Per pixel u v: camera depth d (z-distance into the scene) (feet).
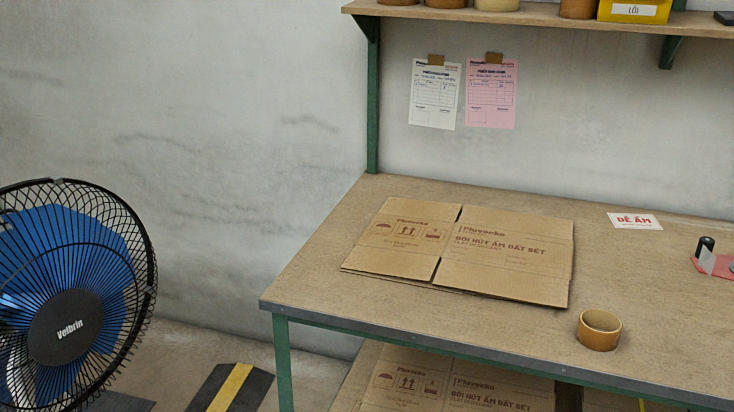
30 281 2.985
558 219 5.725
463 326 4.413
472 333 4.344
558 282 4.805
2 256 2.837
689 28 4.527
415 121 6.437
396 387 6.296
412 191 6.368
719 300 4.701
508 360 4.200
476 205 6.092
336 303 4.651
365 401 6.125
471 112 6.202
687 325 4.431
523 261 5.074
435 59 6.089
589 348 4.197
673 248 5.377
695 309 4.599
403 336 4.402
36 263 2.936
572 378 4.203
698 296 4.746
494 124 6.179
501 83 5.983
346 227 5.690
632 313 4.554
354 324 4.501
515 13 5.027
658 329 4.390
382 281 4.913
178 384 7.800
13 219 2.944
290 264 5.130
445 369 6.535
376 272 4.955
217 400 7.411
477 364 6.606
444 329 4.382
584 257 5.242
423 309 4.589
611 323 4.316
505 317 4.506
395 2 5.301
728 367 4.044
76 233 3.128
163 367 8.076
